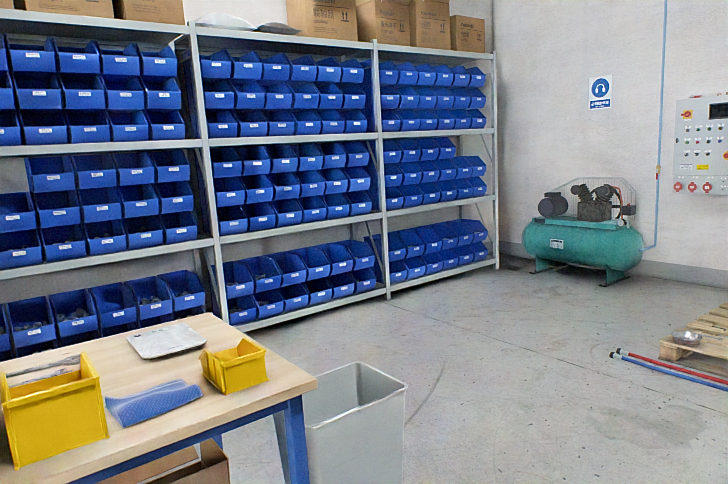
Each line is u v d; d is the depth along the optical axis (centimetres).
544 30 510.1
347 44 390.0
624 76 455.1
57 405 90.8
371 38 422.5
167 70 317.4
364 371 189.9
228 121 356.6
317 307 400.0
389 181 433.5
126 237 319.4
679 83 420.9
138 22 301.5
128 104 307.5
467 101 478.4
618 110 464.0
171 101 320.2
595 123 483.0
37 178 281.7
